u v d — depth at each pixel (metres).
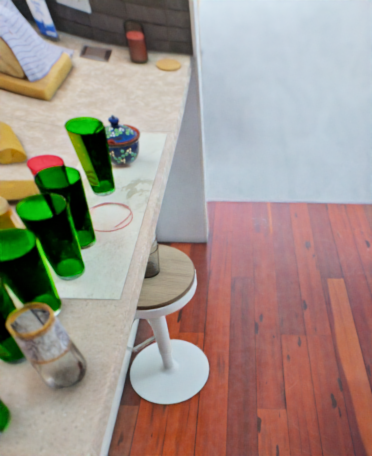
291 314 1.922
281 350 1.777
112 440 1.495
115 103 1.284
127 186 0.961
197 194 2.029
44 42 1.389
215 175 2.797
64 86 1.331
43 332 0.473
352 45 4.340
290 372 1.698
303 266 2.155
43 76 1.286
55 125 1.263
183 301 1.178
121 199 0.923
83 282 0.737
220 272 2.123
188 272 1.213
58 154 1.065
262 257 2.205
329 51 4.313
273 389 1.642
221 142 3.137
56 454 0.521
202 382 1.650
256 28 4.770
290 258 2.199
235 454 1.458
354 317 1.908
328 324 1.879
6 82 1.247
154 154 1.069
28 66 1.247
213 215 2.472
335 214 2.481
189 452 1.463
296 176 2.790
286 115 3.467
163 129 1.174
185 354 1.734
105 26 1.523
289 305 1.962
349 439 1.498
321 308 1.948
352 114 3.448
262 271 2.129
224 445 1.481
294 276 2.102
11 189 0.896
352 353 1.766
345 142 3.130
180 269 1.222
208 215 2.472
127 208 0.898
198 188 2.000
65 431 0.543
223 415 1.563
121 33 1.529
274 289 2.037
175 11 1.478
